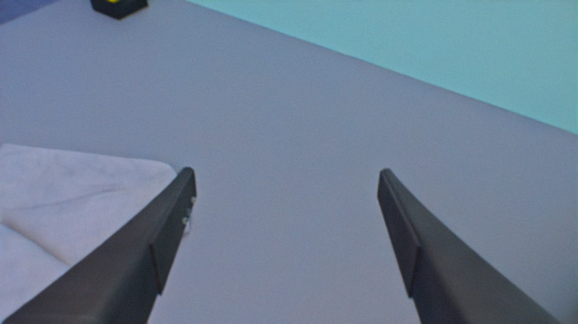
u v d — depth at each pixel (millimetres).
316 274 359
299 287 350
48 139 478
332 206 412
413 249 128
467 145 477
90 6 721
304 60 602
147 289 124
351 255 373
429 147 474
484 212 408
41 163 449
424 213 141
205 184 431
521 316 95
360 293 347
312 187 430
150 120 503
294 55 612
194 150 467
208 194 422
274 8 639
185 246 378
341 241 383
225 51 618
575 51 442
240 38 646
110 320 99
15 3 2449
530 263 368
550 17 436
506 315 95
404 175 443
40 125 495
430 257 118
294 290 348
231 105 526
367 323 329
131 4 690
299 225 396
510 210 411
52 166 445
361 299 343
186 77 569
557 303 342
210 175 440
